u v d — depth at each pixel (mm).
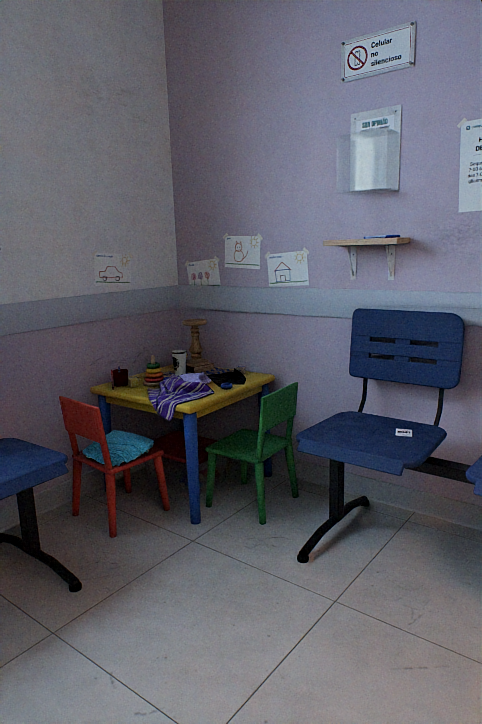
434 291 1966
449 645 1449
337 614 1585
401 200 1980
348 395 2274
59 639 1520
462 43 1759
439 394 1944
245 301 2506
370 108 1986
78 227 2264
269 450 2152
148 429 2715
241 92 2318
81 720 1255
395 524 2077
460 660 1396
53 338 2226
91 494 2420
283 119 2217
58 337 2244
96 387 2330
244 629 1535
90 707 1290
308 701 1286
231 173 2432
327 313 2249
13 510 2156
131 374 2586
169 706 1285
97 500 2363
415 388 2084
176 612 1616
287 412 2177
